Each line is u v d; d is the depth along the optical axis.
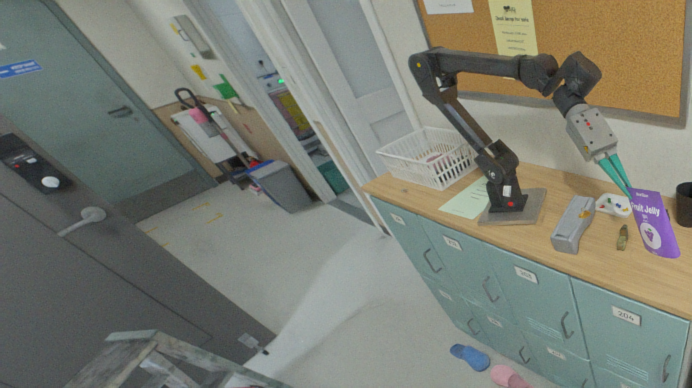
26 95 1.925
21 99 1.908
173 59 2.554
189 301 1.321
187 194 3.013
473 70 0.648
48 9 1.892
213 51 1.916
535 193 0.963
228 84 2.144
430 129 1.170
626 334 0.838
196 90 2.797
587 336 0.956
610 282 0.721
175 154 2.844
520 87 0.925
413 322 1.809
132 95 2.450
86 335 1.022
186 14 1.757
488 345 1.590
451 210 0.938
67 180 0.902
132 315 1.142
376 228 2.487
